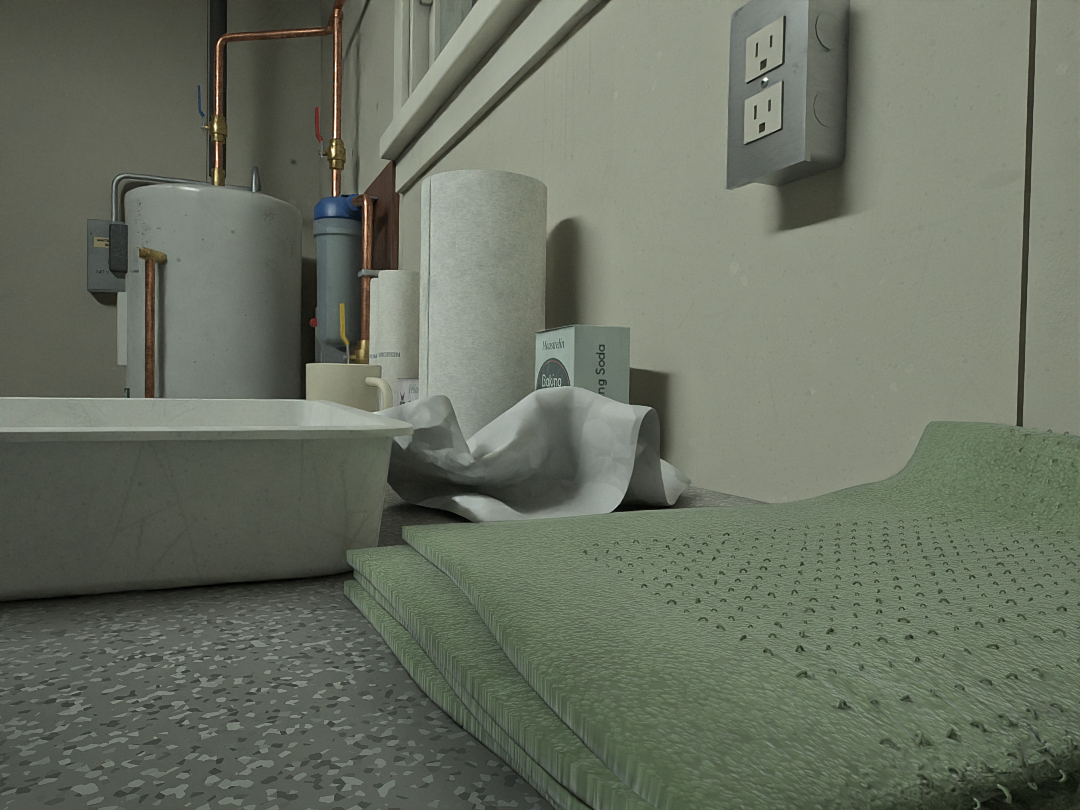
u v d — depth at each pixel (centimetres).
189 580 26.3
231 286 191.6
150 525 25.5
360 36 186.6
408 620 19.2
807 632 16.5
